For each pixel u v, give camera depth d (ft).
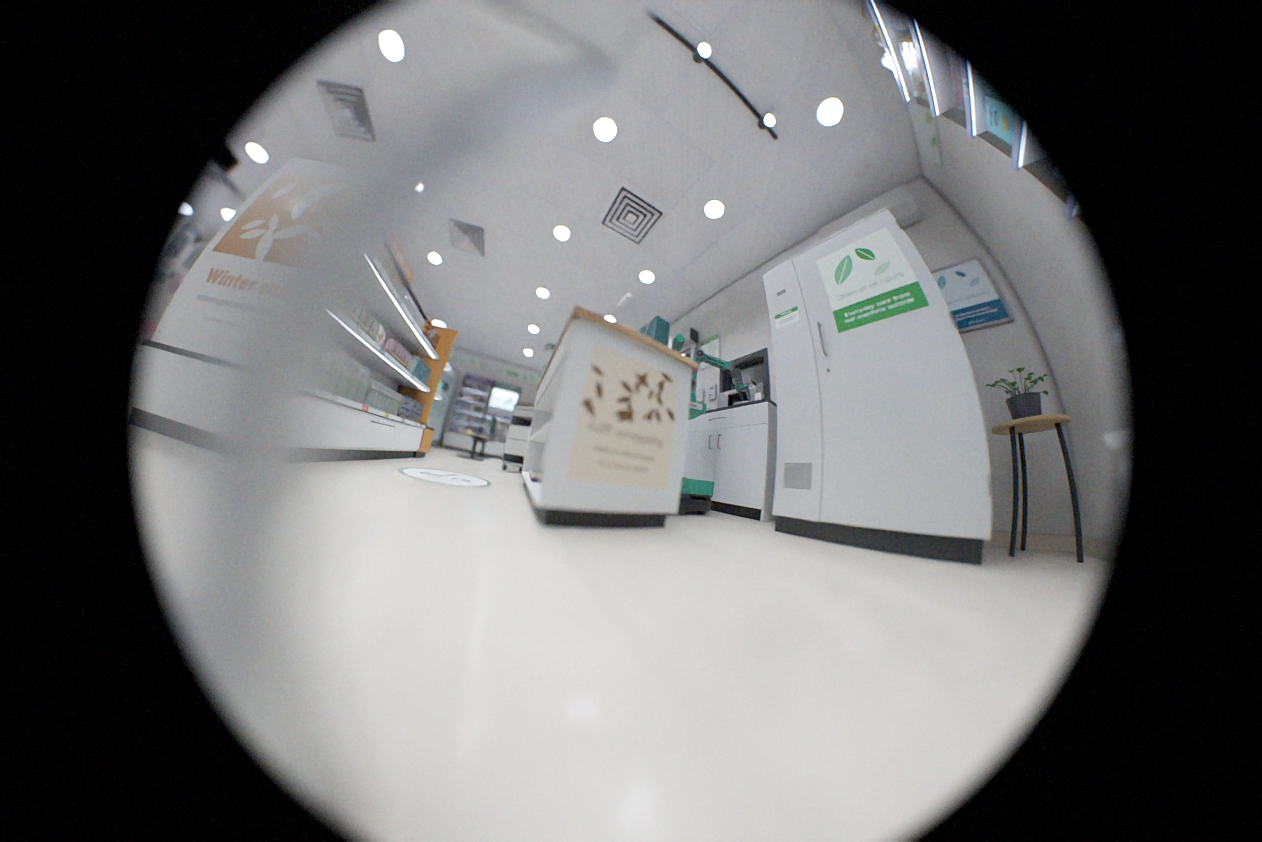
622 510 2.816
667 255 7.450
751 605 1.132
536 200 5.368
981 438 1.110
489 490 3.685
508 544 1.637
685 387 3.598
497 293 10.286
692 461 6.680
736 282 7.965
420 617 0.583
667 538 2.670
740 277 7.838
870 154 2.096
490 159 0.280
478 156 0.251
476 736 0.255
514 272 8.817
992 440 1.506
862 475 2.364
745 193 4.447
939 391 1.579
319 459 0.165
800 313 3.591
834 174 2.986
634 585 1.361
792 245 5.696
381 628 0.438
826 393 3.046
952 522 1.249
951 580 0.858
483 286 9.674
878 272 2.233
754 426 5.060
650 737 0.348
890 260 2.028
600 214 5.956
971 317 1.741
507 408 19.186
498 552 1.440
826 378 3.070
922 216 2.139
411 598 0.659
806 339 3.456
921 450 1.728
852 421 2.620
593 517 2.705
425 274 8.378
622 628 0.885
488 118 0.191
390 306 3.011
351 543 0.788
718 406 7.535
